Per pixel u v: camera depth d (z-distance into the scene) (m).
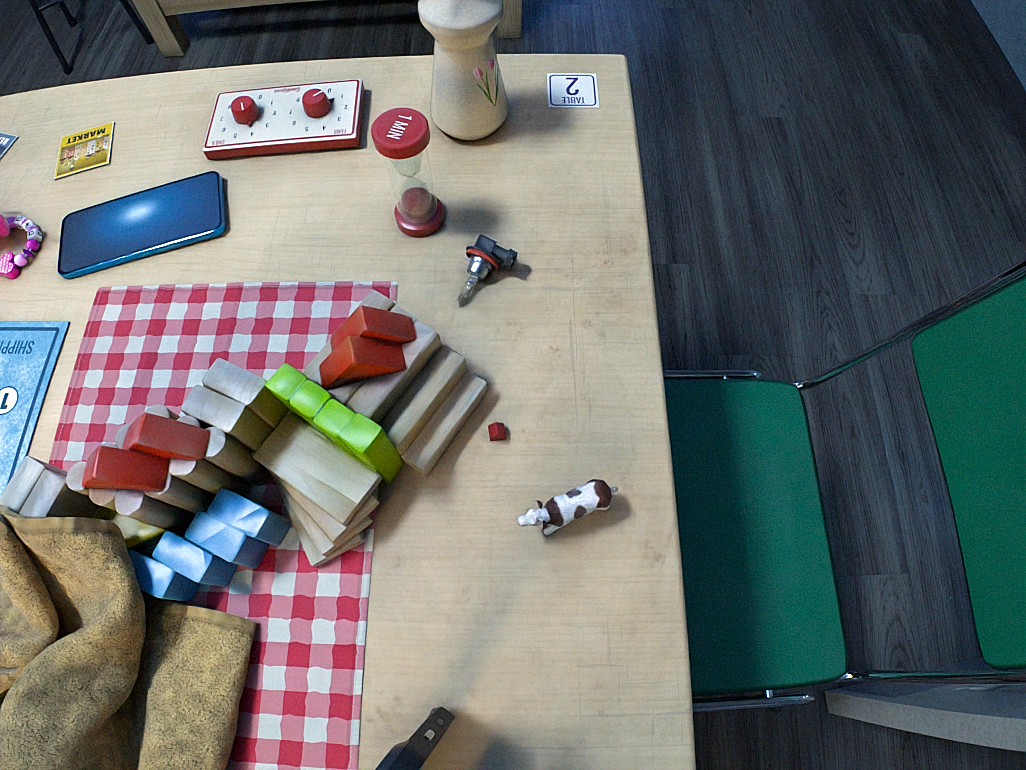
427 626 0.387
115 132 0.564
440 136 0.548
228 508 0.376
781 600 0.666
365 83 0.578
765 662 0.639
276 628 0.386
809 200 1.443
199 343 0.468
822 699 1.021
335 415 0.357
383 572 0.401
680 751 0.356
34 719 0.290
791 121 1.548
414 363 0.392
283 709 0.367
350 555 0.404
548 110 0.559
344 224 0.511
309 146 0.536
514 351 0.462
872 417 1.224
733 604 0.666
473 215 0.512
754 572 0.680
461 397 0.424
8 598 0.366
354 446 0.349
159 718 0.340
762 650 0.645
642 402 0.444
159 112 0.573
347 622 0.388
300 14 1.752
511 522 0.412
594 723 0.363
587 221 0.508
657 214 1.429
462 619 0.388
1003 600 0.493
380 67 0.586
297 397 0.361
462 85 0.486
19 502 0.337
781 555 0.687
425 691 0.372
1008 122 1.567
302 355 0.463
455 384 0.427
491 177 0.528
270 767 0.354
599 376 0.453
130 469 0.329
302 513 0.394
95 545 0.338
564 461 0.428
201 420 0.357
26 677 0.304
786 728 1.005
